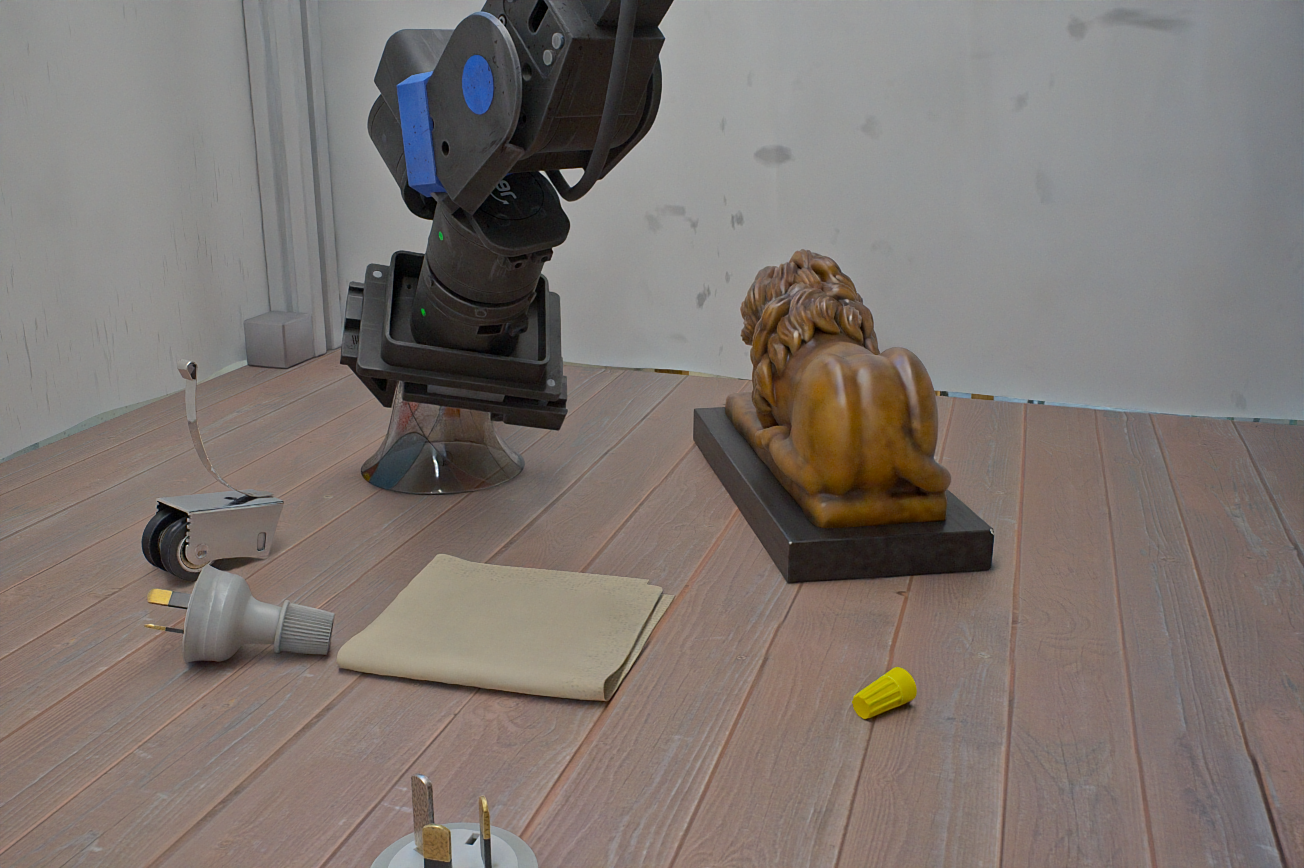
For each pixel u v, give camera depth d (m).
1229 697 0.471
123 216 0.816
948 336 0.875
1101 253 0.821
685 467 0.725
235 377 0.916
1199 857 0.378
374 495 0.678
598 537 0.621
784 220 0.873
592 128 0.514
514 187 0.571
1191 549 0.609
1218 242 0.795
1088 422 0.814
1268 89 0.764
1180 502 0.672
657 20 0.493
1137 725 0.451
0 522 0.638
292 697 0.468
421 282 0.609
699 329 0.926
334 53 0.950
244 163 0.932
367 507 0.660
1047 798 0.407
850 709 0.461
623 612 0.529
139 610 0.539
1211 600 0.553
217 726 0.448
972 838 0.386
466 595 0.545
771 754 0.432
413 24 0.915
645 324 0.937
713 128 0.877
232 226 0.933
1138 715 0.458
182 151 0.868
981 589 0.563
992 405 0.852
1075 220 0.821
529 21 0.486
